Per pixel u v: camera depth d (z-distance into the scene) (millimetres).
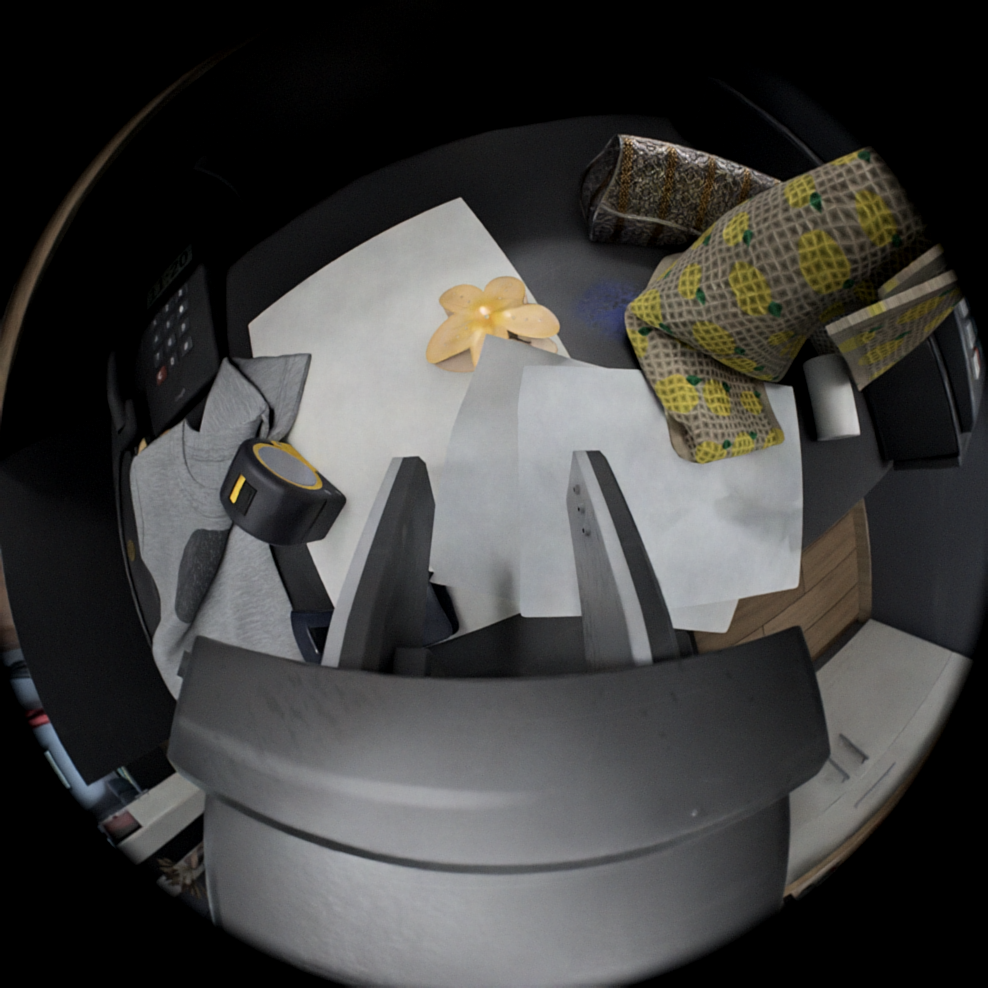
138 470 204
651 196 137
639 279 191
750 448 169
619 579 55
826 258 55
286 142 178
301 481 176
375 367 211
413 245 210
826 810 212
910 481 455
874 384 144
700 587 184
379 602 55
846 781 238
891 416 133
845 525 803
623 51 115
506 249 202
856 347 61
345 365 214
